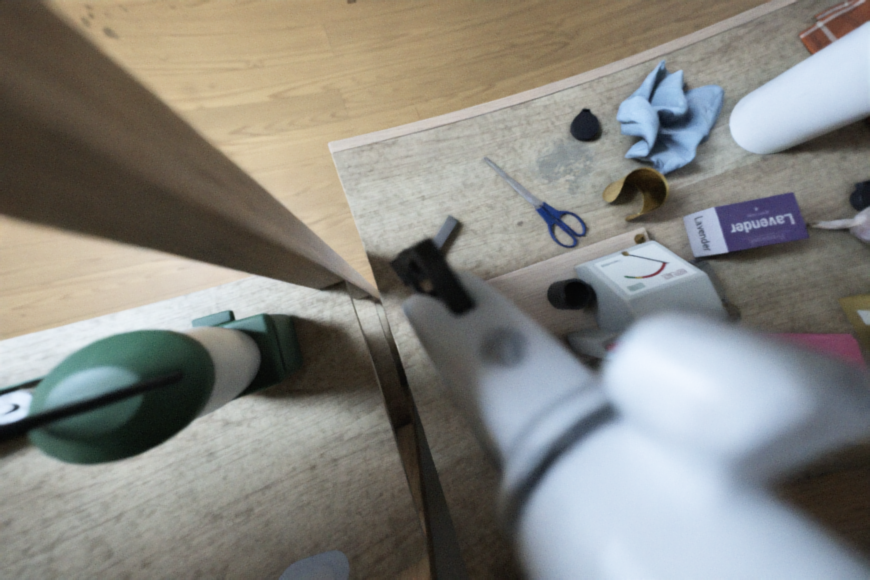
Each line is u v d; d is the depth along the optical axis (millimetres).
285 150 1253
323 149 1274
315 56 1315
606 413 103
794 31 453
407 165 370
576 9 1503
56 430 185
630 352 66
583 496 82
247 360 264
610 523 77
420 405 339
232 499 343
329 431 361
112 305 1117
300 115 1278
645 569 71
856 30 363
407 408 738
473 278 153
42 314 1096
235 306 364
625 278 322
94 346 202
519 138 394
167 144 105
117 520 332
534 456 93
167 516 336
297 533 347
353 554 352
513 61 1438
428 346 135
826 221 416
